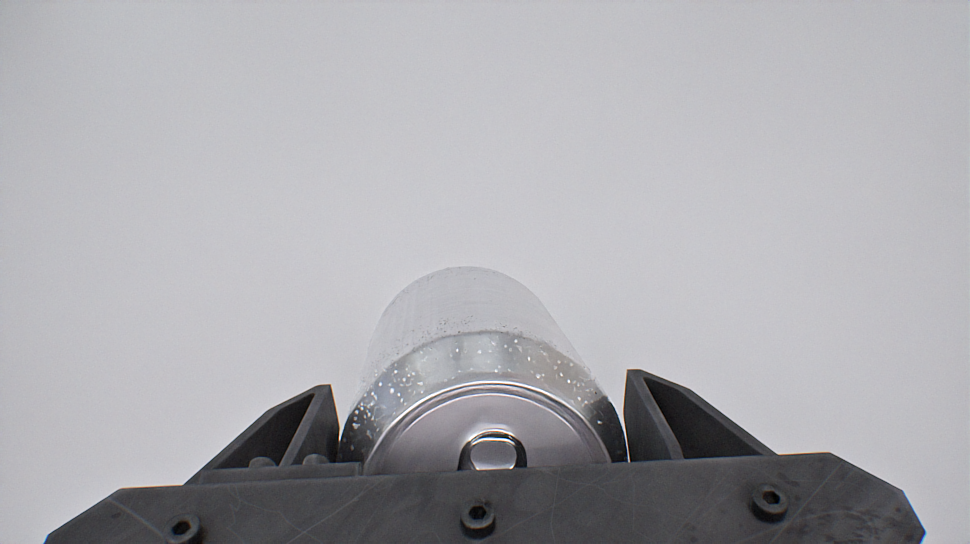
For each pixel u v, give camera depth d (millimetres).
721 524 101
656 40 496
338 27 516
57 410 379
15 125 483
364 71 493
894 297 390
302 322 399
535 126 462
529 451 163
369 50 503
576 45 497
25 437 372
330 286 409
